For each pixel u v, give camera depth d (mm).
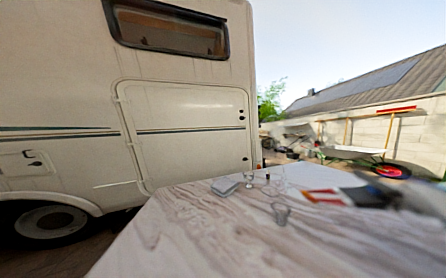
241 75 924
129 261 323
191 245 359
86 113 673
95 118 690
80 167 708
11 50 549
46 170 656
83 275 680
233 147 1015
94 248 844
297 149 3737
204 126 902
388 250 313
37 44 571
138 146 782
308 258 305
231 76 900
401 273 264
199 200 599
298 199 559
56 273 698
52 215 819
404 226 382
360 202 278
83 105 663
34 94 597
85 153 704
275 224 420
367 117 2055
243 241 362
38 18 557
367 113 2048
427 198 221
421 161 1601
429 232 357
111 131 724
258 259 309
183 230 417
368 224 398
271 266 292
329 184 686
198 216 484
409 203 244
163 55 739
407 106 1600
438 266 273
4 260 794
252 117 1019
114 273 296
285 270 282
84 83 648
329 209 480
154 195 676
